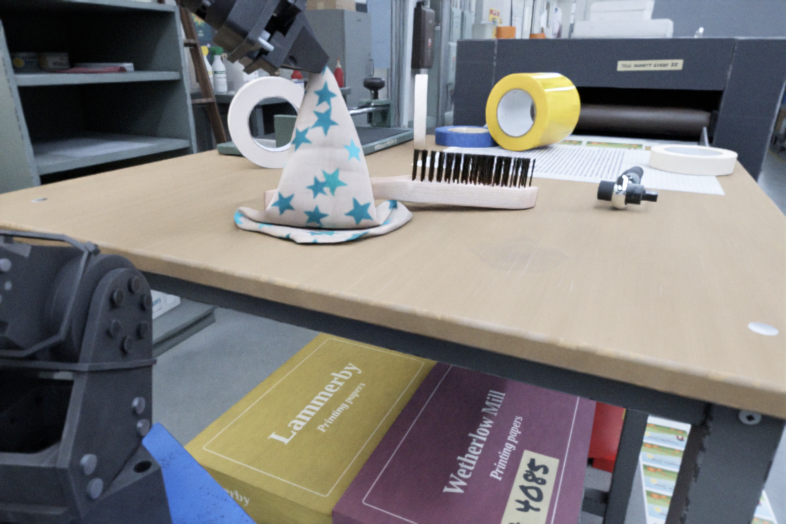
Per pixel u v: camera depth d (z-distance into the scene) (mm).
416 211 561
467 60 1621
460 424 854
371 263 419
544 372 374
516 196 557
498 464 771
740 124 1381
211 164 794
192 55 2702
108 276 283
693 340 308
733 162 746
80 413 259
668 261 428
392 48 5020
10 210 552
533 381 380
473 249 451
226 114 3237
